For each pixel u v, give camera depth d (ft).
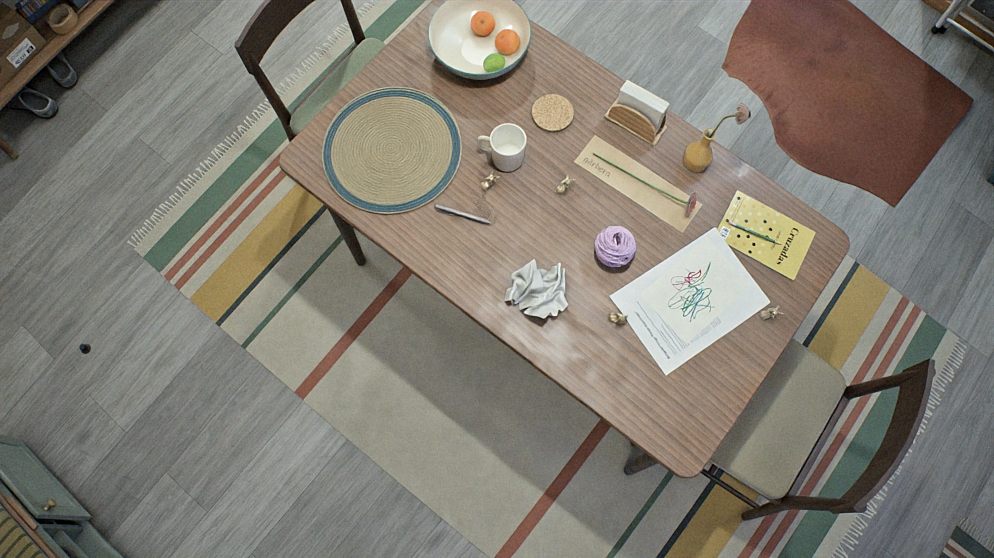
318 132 5.838
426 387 7.669
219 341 7.854
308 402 7.632
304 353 7.792
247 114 8.708
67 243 8.230
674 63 8.857
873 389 5.755
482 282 5.438
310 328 7.875
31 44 8.064
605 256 5.284
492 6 6.031
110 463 7.456
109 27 9.164
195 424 7.581
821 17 9.003
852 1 9.160
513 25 6.008
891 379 5.496
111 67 8.966
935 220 8.197
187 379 7.729
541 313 5.343
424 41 6.090
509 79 5.965
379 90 5.937
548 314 5.304
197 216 8.293
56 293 8.043
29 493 6.493
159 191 8.413
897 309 7.861
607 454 7.437
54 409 7.634
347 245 7.528
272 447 7.504
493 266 5.475
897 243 8.114
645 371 5.222
